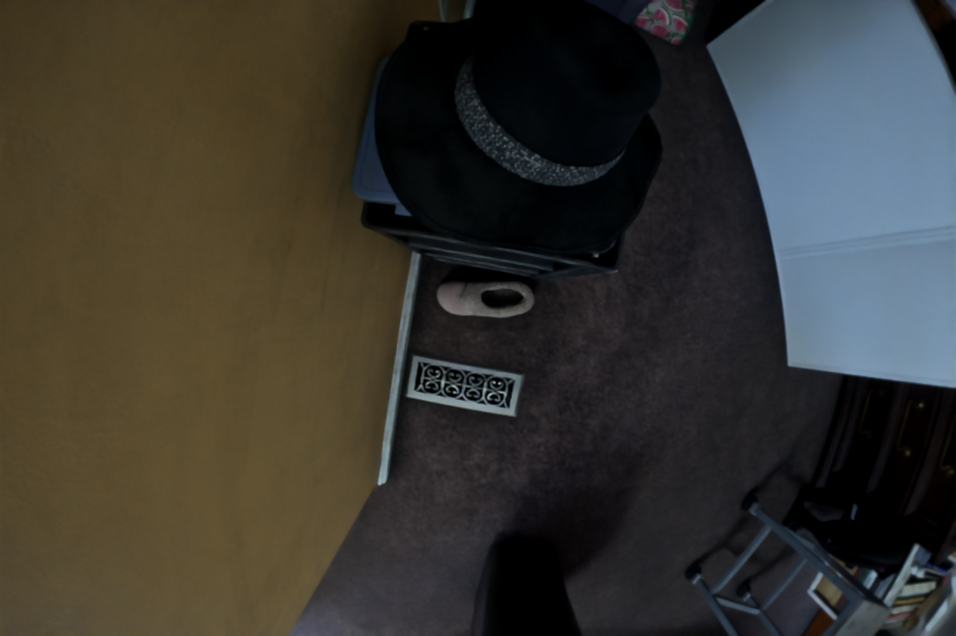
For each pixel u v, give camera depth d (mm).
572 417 1144
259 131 285
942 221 387
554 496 1162
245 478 352
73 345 140
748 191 1066
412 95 359
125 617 148
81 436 144
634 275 1109
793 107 750
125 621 146
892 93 417
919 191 437
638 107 264
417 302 1150
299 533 512
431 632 1226
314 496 571
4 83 59
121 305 177
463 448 1168
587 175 352
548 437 1152
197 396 267
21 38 56
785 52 688
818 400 1086
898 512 591
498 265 874
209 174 238
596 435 1143
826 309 828
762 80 817
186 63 176
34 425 109
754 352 1096
